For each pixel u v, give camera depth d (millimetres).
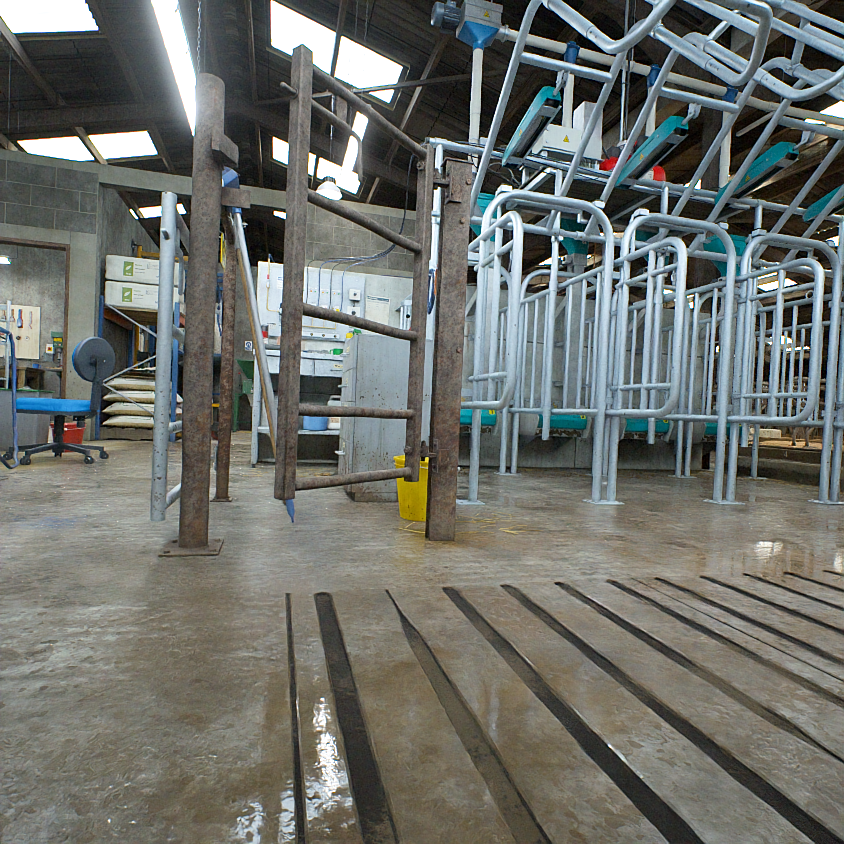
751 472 5048
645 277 2793
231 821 606
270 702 852
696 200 3987
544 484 3822
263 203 6134
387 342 2752
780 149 3458
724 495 3680
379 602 1319
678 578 1645
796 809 677
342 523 2207
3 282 8619
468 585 1483
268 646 1050
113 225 6394
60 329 8855
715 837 616
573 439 5182
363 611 1255
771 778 724
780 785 711
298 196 1350
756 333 5115
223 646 1041
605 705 890
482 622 1242
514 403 4365
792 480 4806
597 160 4094
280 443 1370
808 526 2641
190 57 2962
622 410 2931
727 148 5120
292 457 1378
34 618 1130
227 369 2566
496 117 2975
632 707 888
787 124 3252
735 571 1755
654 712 879
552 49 4634
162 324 1550
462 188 1959
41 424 4469
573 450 5186
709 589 1549
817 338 2773
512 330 2317
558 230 3570
